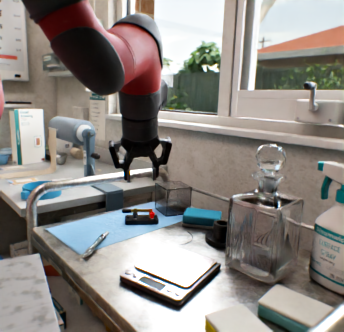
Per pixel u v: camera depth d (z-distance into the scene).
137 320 0.471
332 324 0.322
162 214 0.900
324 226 0.563
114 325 0.495
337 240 0.542
